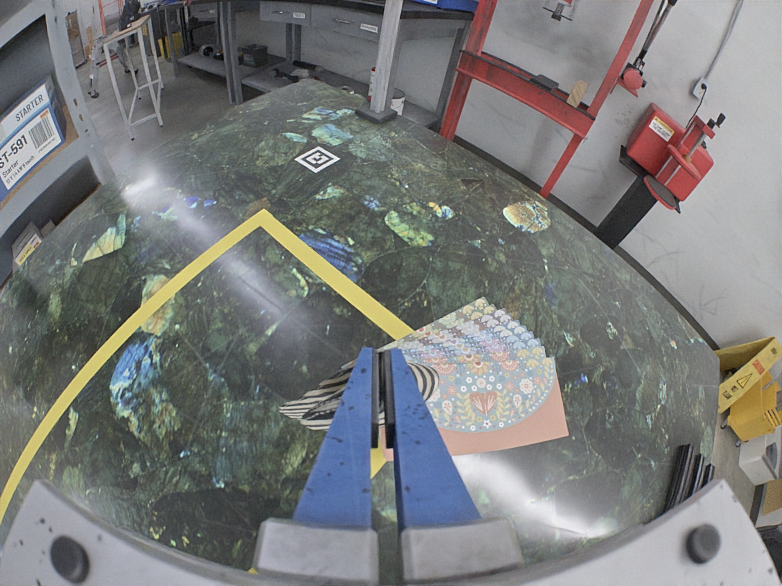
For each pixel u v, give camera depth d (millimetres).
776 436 838
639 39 771
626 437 280
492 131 1650
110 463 178
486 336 308
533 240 423
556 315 358
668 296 1466
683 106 828
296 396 263
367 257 357
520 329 319
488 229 417
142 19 1167
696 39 552
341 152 459
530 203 470
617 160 1265
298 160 435
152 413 221
